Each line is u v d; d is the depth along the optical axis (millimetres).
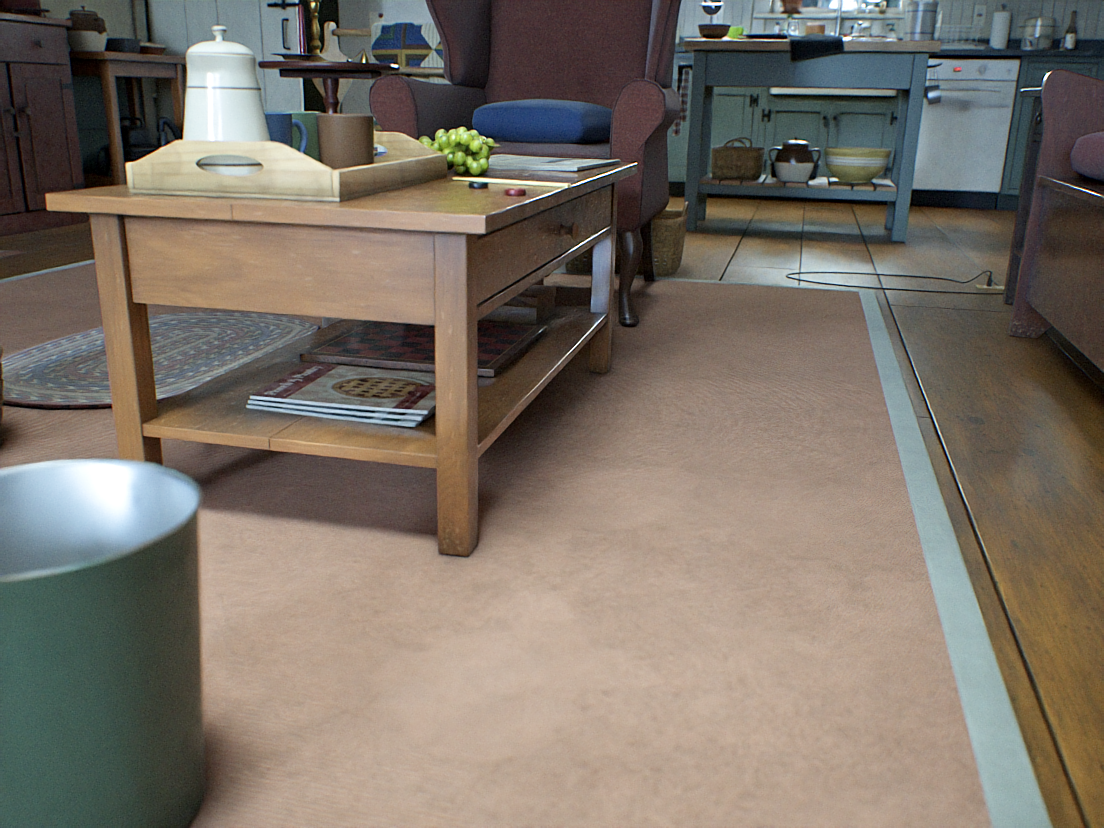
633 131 2576
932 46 4286
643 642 1147
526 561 1340
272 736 966
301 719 993
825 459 1747
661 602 1239
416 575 1295
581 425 1902
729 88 6176
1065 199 2390
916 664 1113
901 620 1207
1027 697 1067
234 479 1602
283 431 1400
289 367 1725
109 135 4808
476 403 1316
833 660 1118
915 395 2167
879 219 5451
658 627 1180
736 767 935
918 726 1002
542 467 1682
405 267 1259
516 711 1013
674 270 3614
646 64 2957
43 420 1866
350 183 1296
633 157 2595
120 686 736
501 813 869
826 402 2080
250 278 1316
